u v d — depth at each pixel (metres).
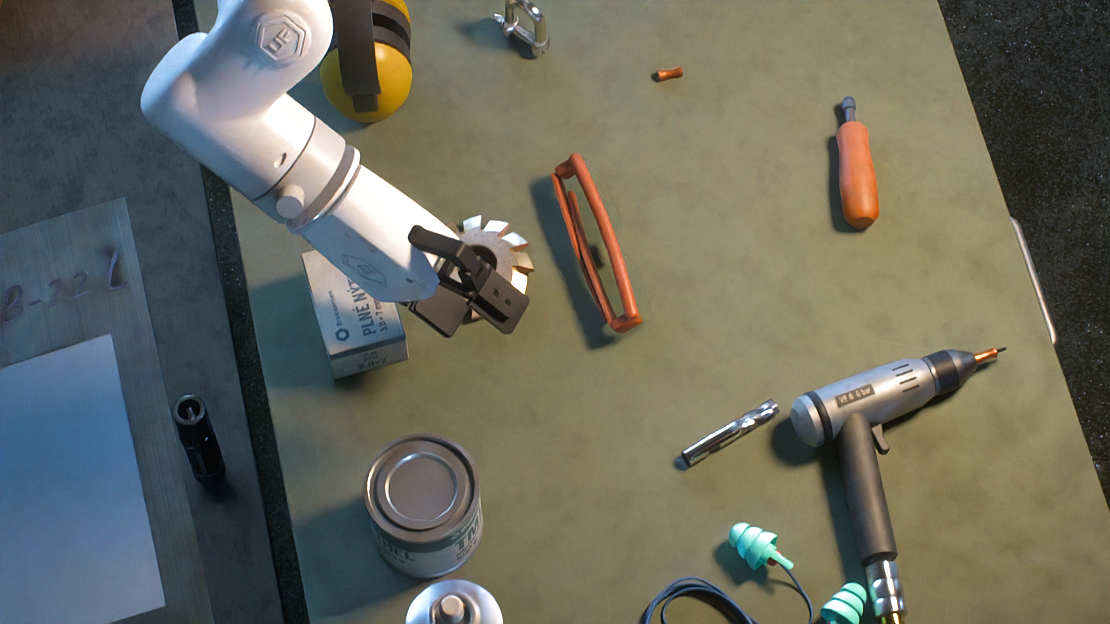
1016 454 1.986
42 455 2.055
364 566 1.956
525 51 2.151
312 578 1.952
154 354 2.077
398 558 1.928
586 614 1.936
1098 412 3.092
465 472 1.911
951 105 2.121
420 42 2.156
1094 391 3.104
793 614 1.933
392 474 1.911
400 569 1.949
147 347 2.080
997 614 1.931
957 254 2.062
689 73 2.139
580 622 1.933
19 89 2.377
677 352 2.029
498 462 1.991
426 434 1.920
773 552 1.930
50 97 2.373
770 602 1.938
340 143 1.843
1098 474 3.057
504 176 2.100
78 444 2.053
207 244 2.304
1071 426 1.996
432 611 1.745
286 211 1.813
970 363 1.993
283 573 3.021
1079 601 1.934
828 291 2.049
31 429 2.066
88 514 2.028
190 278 2.290
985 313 2.039
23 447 2.061
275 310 2.051
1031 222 3.204
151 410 2.057
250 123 1.799
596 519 1.969
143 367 2.073
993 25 3.329
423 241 1.836
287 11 1.752
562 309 2.047
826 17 2.160
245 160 1.808
